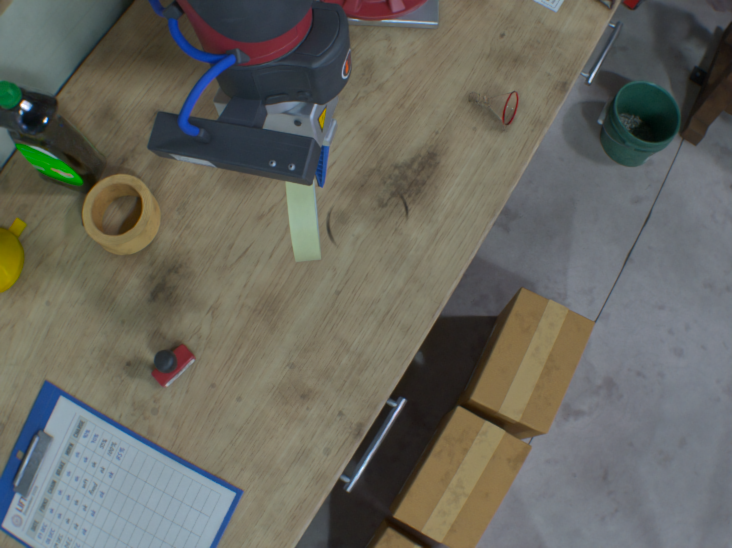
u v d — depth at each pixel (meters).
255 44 0.477
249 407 0.970
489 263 1.963
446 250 1.030
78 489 0.931
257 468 0.950
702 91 2.045
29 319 0.995
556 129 2.068
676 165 2.048
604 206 2.010
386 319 1.004
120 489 0.933
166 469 0.942
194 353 0.988
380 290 1.014
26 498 0.923
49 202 1.041
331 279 1.017
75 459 0.941
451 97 1.091
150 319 0.999
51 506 0.923
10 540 0.911
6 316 0.995
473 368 1.875
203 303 1.006
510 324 1.603
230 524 0.929
